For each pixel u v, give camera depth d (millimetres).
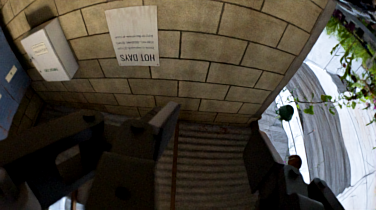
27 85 748
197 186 1281
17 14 295
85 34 659
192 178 1321
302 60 764
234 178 1370
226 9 582
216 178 1353
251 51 787
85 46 736
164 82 1063
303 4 445
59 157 1100
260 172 61
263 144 69
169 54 846
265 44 727
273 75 935
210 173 1363
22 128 878
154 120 59
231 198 1251
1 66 359
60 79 776
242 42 741
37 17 424
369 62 515
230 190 1299
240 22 634
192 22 660
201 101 1255
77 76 970
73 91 1142
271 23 603
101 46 757
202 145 1514
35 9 368
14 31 387
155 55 847
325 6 389
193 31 707
